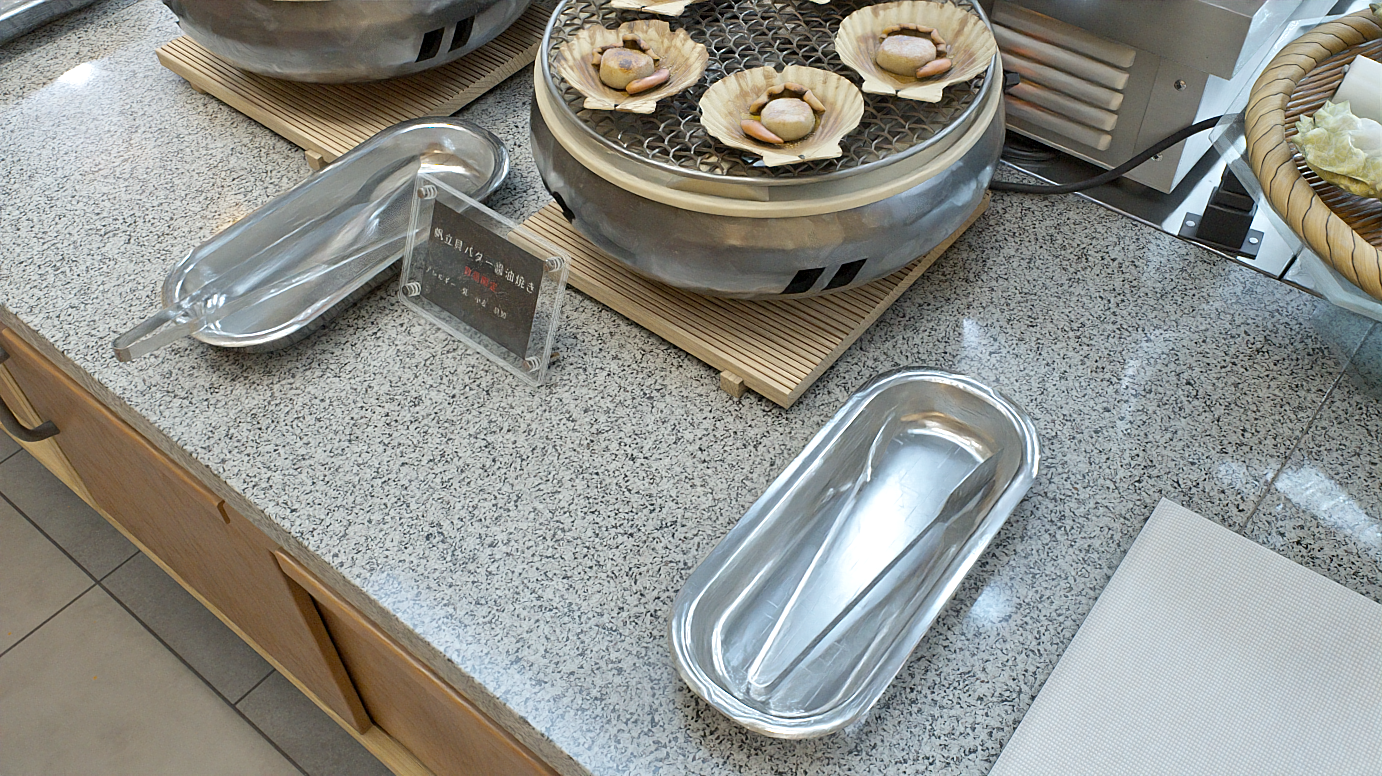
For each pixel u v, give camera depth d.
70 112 1.082
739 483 0.792
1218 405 0.825
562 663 0.709
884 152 0.751
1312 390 0.832
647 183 0.761
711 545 0.761
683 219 0.763
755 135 0.740
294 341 0.872
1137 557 0.741
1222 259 0.919
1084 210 0.961
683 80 0.787
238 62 0.985
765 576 0.741
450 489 0.796
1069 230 0.946
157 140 1.053
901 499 0.779
